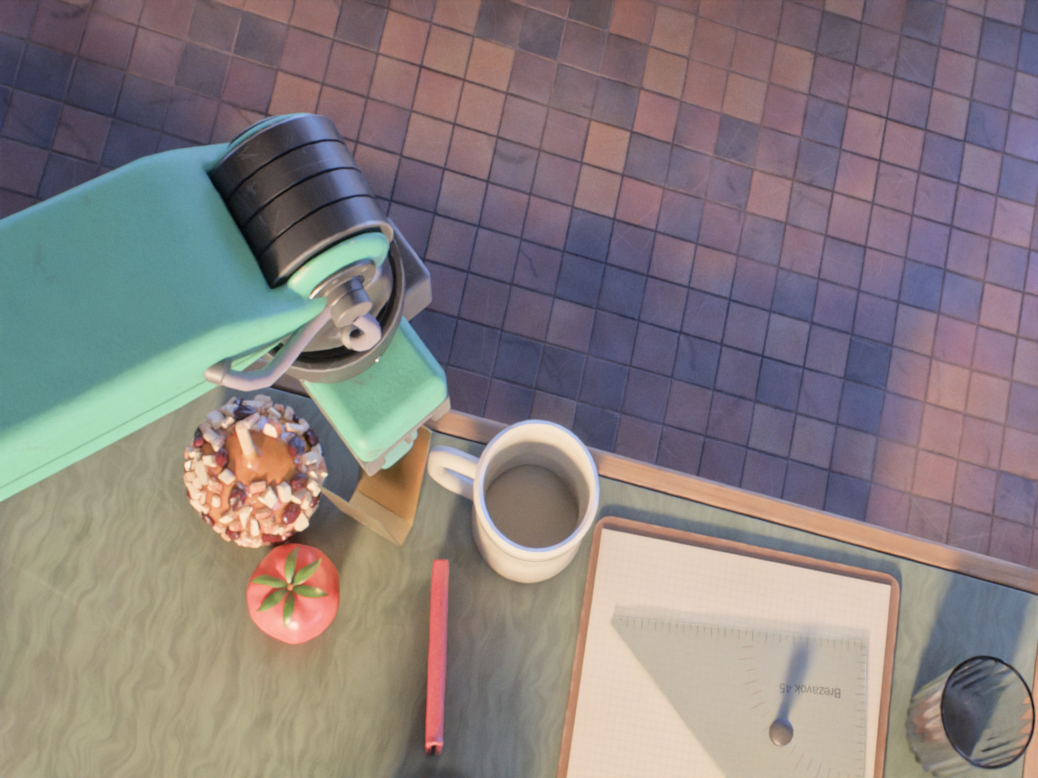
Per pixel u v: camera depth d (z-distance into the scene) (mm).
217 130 2094
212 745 1111
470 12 2190
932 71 2293
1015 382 2214
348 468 1166
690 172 2197
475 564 1167
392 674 1141
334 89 2133
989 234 2255
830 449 2147
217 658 1123
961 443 2181
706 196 2193
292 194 610
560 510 1179
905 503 2149
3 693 1096
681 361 2137
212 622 1128
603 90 2200
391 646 1144
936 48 2302
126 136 2072
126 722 1105
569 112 2184
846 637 1198
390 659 1142
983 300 2232
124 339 583
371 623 1145
